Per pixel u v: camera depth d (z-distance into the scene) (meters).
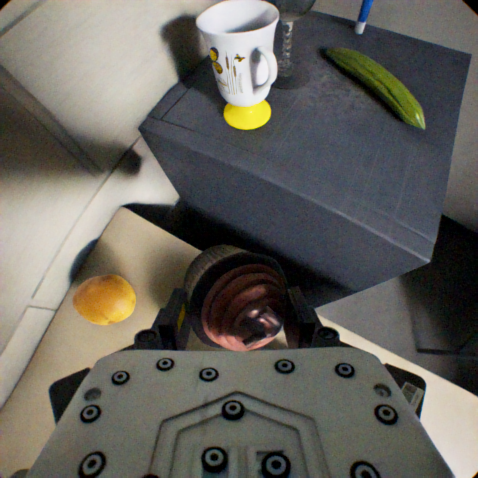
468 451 0.226
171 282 0.332
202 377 0.068
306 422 0.053
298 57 0.342
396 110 0.277
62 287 0.334
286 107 0.306
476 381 0.819
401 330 0.930
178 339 0.124
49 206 0.261
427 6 0.435
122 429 0.050
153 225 0.361
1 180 0.194
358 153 0.275
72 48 0.192
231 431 0.052
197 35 0.324
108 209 0.361
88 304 0.274
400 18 0.478
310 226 0.319
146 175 0.406
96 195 0.326
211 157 0.295
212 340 0.150
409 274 0.998
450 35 0.455
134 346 0.109
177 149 0.321
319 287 0.565
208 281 0.139
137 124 0.329
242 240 0.558
